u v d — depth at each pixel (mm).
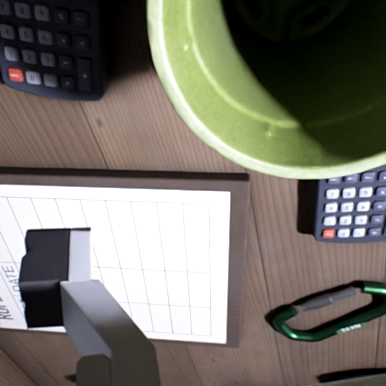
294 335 404
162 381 515
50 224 332
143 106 267
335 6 213
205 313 389
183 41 145
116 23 234
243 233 316
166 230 322
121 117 274
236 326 399
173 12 133
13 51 236
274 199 306
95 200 309
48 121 282
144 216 315
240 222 309
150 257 345
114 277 368
